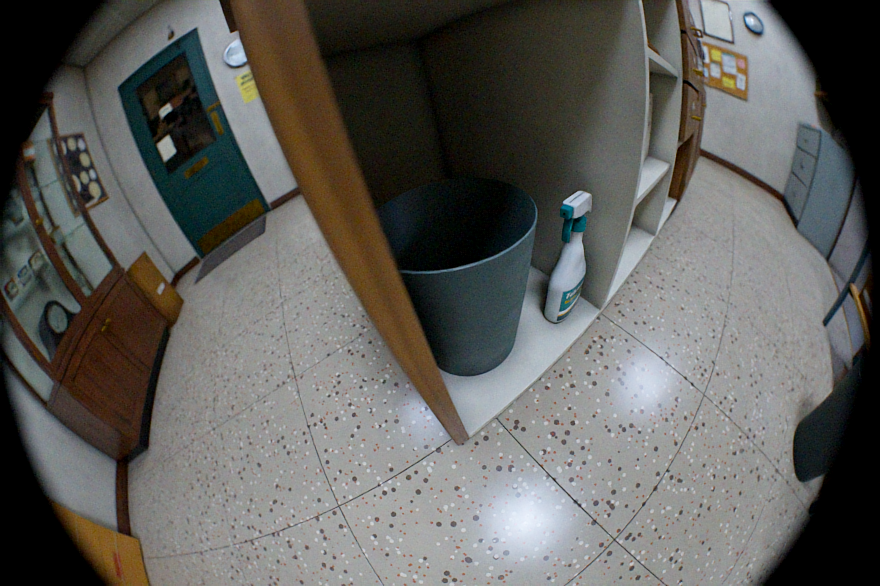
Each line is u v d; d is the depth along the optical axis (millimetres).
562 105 310
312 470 452
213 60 957
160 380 756
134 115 698
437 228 479
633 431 365
